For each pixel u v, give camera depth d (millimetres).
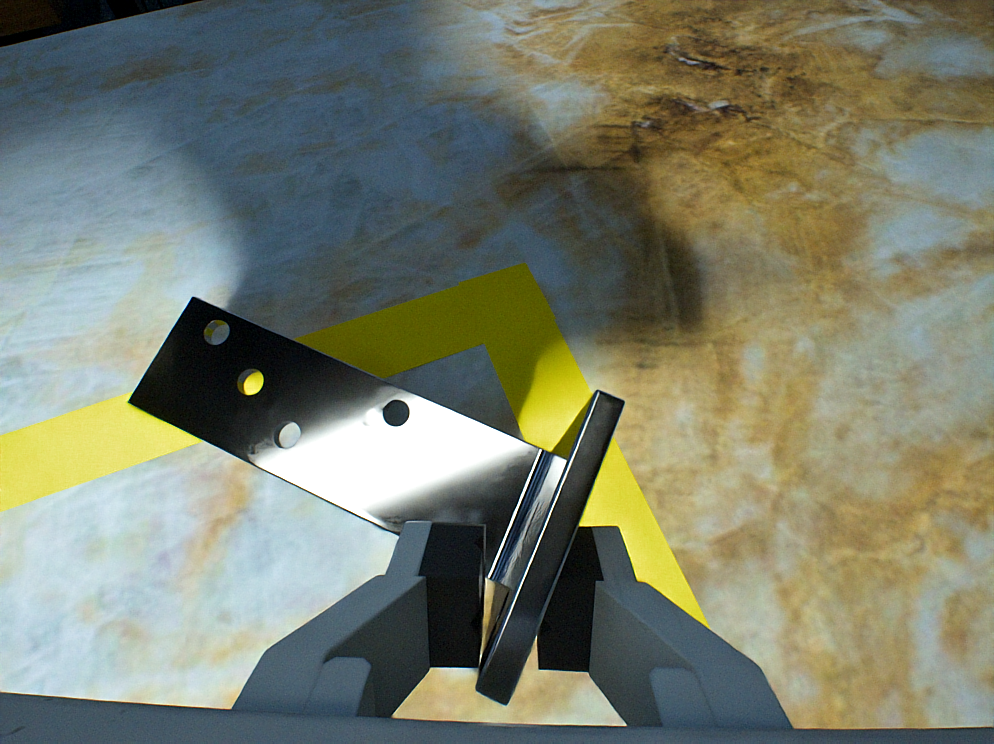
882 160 309
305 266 269
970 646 187
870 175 303
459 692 181
